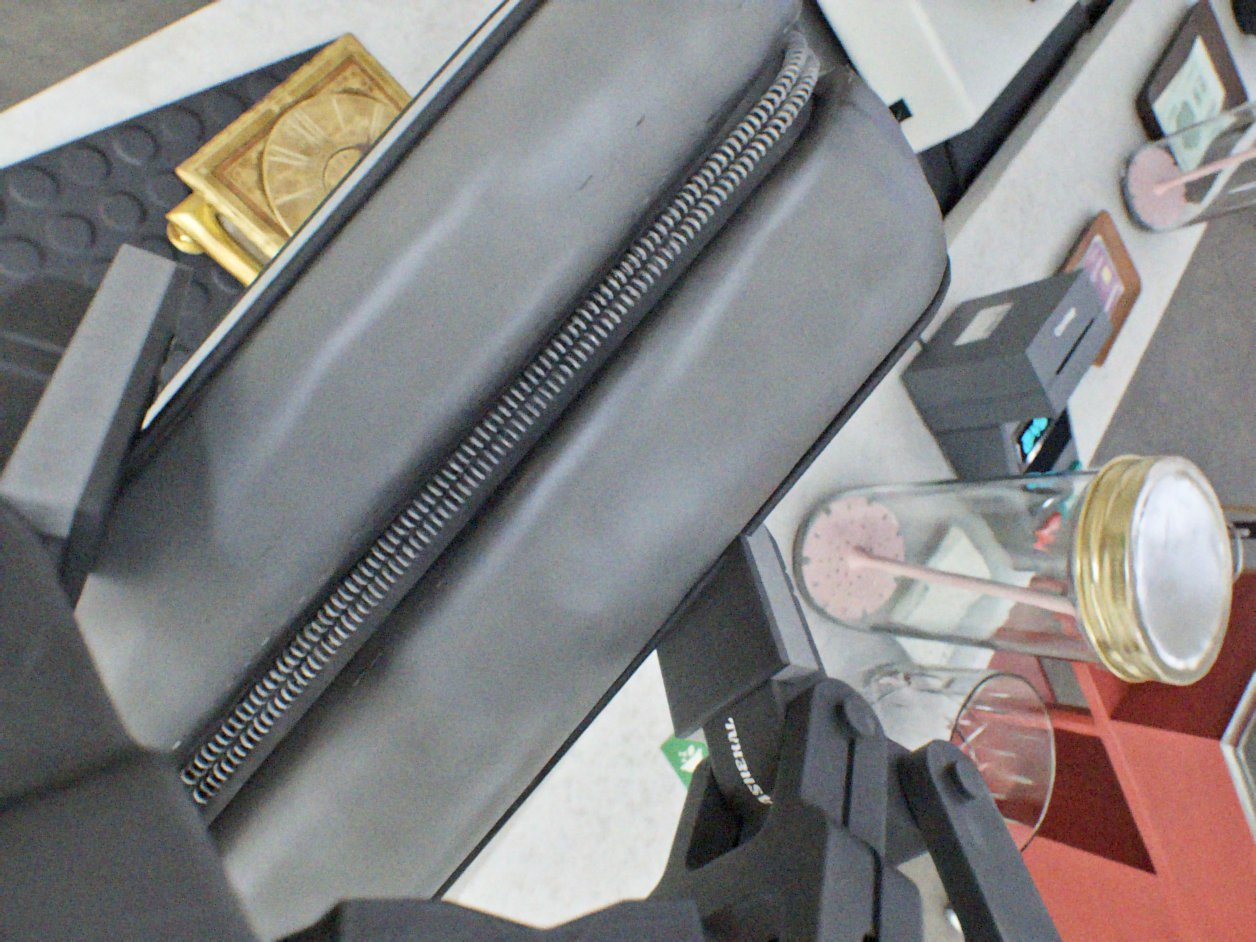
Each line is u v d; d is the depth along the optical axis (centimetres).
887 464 46.9
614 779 35.6
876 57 53.3
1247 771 112.3
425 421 8.1
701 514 9.7
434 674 8.8
